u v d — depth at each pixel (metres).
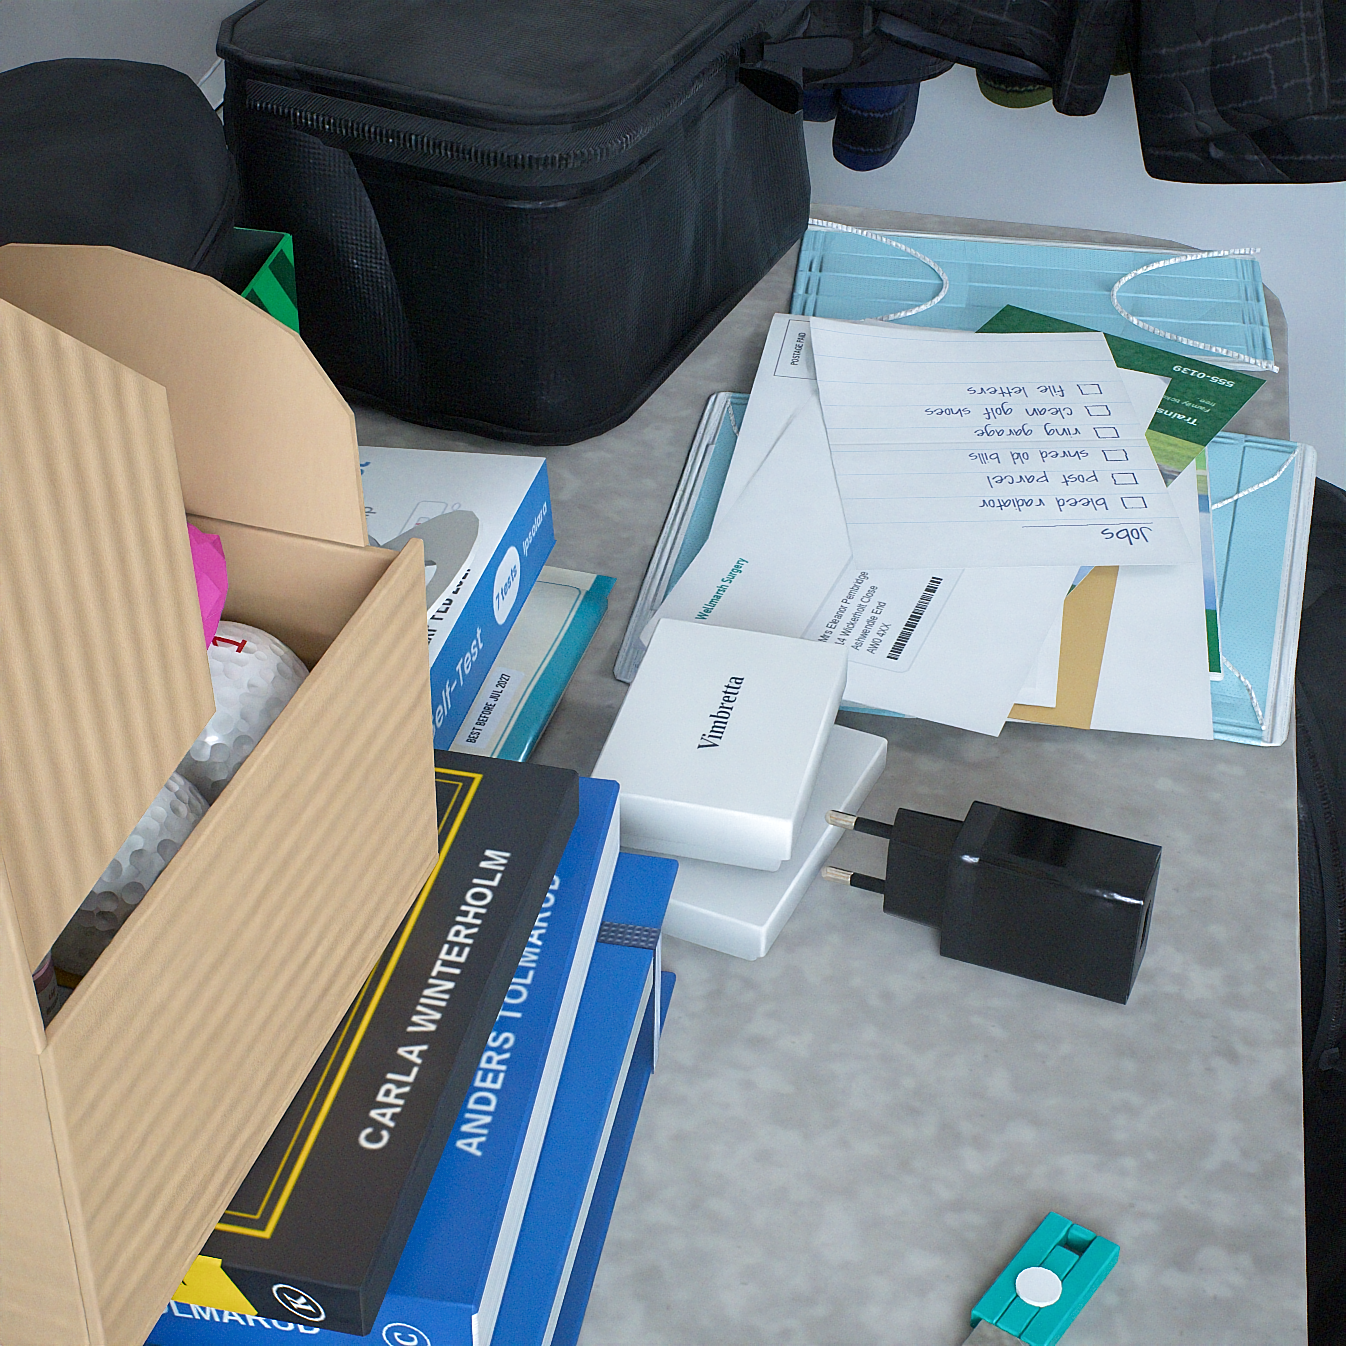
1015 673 0.731
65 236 0.669
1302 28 1.348
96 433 0.377
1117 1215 0.582
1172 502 0.807
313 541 0.515
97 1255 0.423
